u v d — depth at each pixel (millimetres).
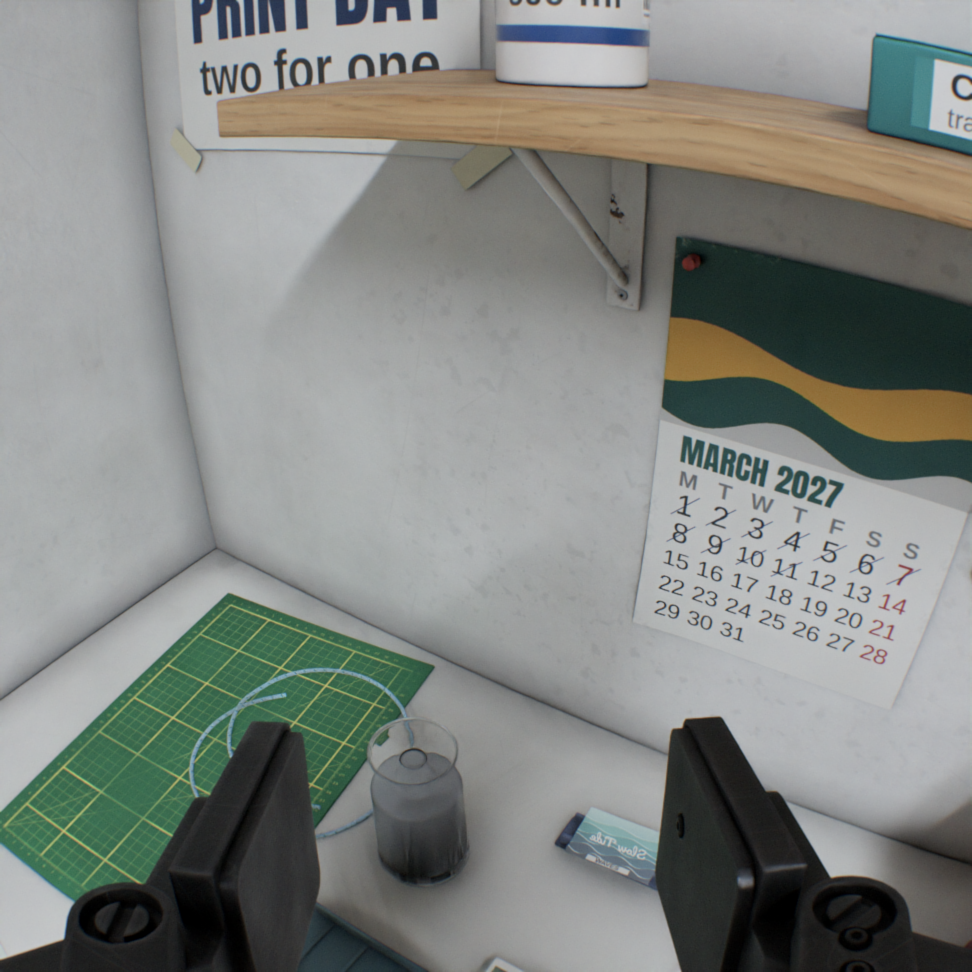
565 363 521
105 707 671
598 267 475
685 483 508
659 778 610
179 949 67
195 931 75
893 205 200
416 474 647
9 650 673
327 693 693
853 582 467
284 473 747
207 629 763
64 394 663
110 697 682
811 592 488
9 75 508
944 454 398
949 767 481
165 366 756
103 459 722
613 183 438
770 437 458
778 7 340
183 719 661
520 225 491
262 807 90
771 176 217
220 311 694
